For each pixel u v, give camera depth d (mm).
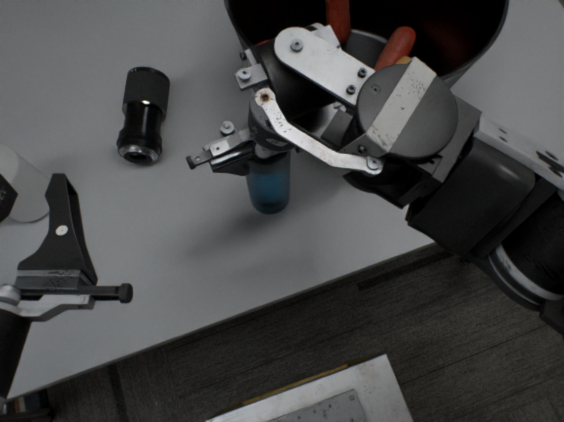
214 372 1285
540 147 291
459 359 1289
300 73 274
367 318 1332
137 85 657
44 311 271
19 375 583
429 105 269
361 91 268
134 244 642
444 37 642
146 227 650
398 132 262
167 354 1304
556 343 1300
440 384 1266
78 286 277
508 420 1233
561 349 1295
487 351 1295
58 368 585
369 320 1330
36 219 647
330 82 272
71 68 749
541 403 1246
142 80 660
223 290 617
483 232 282
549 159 280
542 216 282
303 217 653
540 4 782
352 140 296
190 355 1302
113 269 630
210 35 769
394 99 264
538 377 1269
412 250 635
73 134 705
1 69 750
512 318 1326
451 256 1393
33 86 737
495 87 725
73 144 699
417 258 1392
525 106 712
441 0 630
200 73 742
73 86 736
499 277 306
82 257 284
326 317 1334
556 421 1230
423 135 264
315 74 273
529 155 271
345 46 751
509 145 269
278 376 1279
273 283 620
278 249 636
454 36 617
